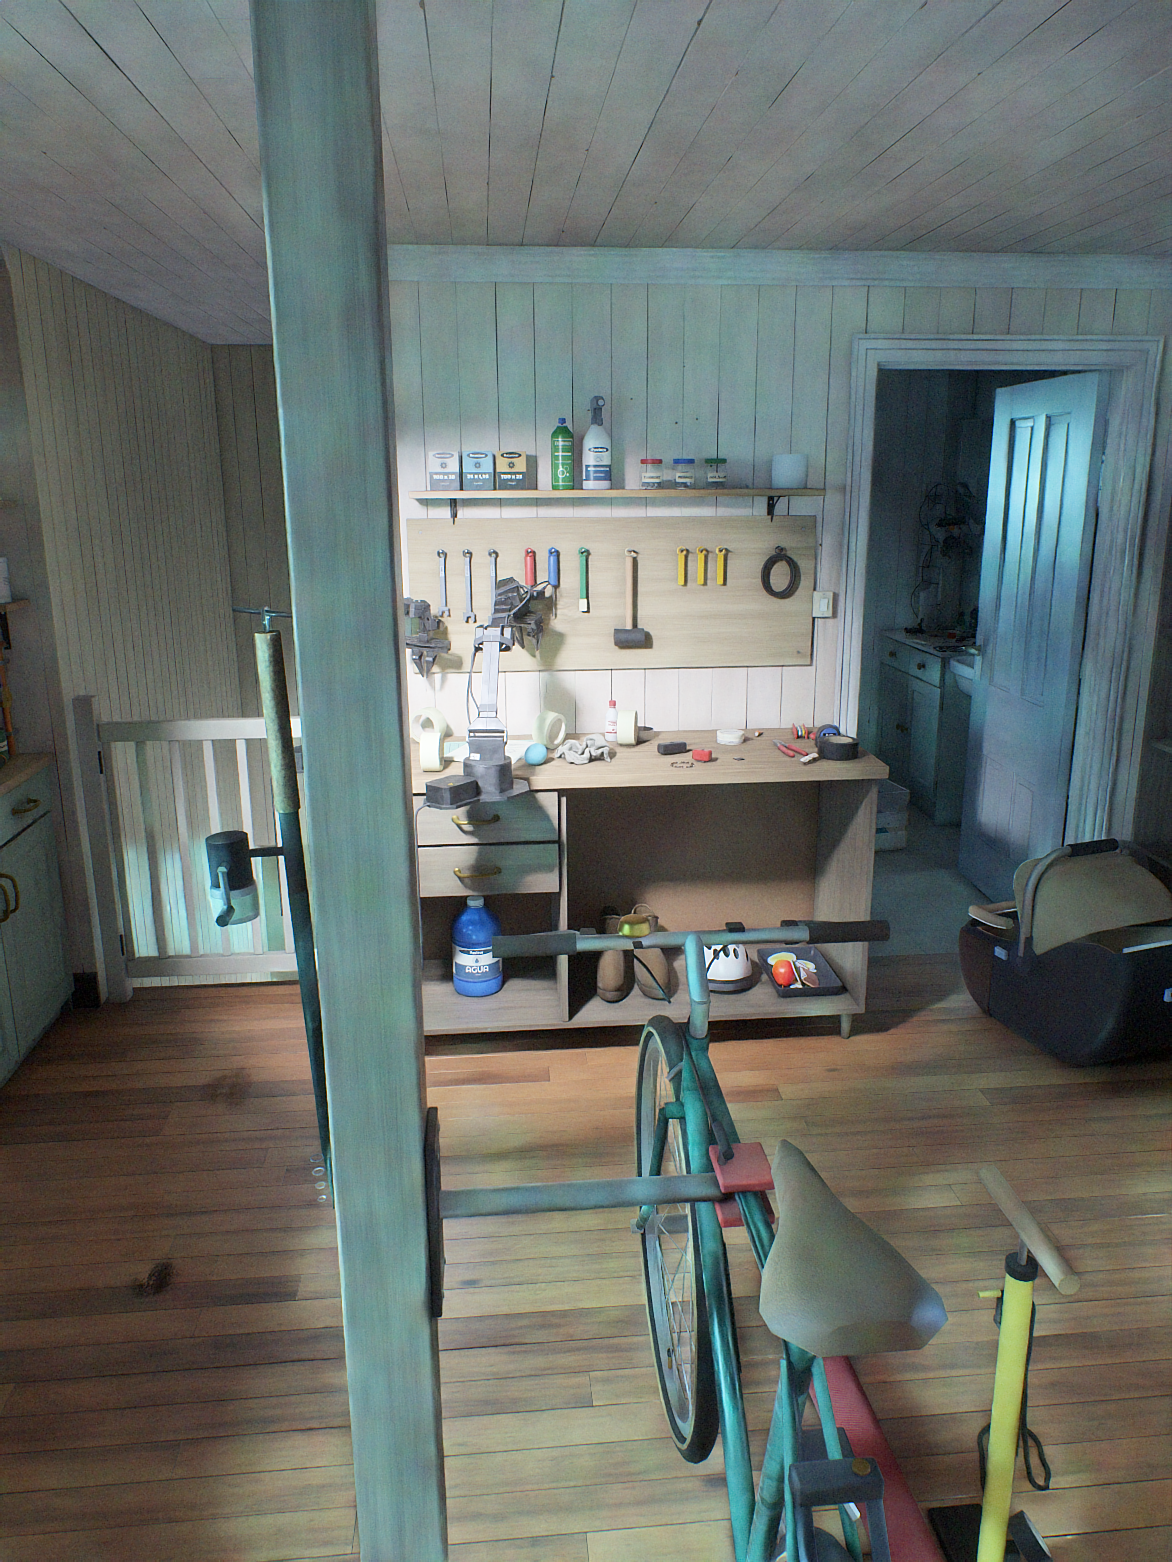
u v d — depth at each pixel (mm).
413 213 2755
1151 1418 2017
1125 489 3520
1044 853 3985
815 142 2187
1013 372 5368
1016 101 1953
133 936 3610
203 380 5218
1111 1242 2482
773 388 3354
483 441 3312
